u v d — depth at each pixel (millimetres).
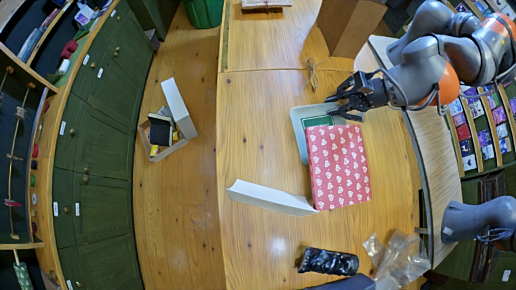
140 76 1378
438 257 414
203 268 1096
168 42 1749
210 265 1108
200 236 1179
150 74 1608
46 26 334
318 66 536
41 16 301
